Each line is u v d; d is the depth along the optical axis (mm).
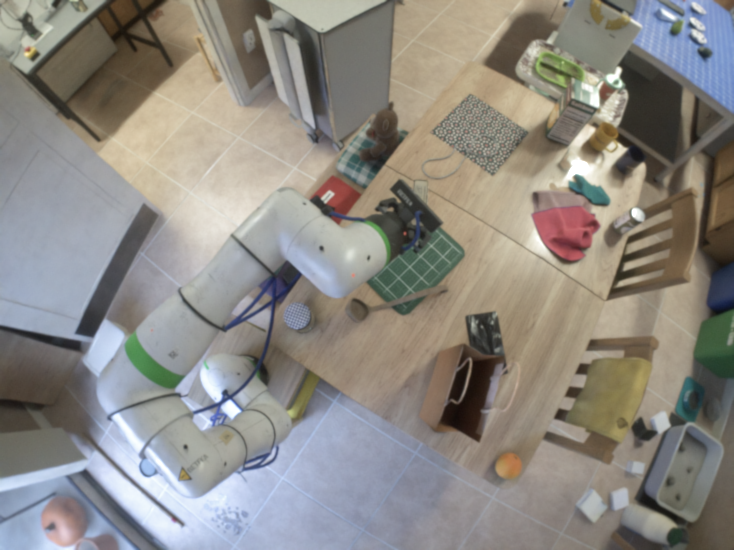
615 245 1133
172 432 504
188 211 1984
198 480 477
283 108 2195
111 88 2312
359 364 1022
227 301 575
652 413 1651
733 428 1460
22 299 1202
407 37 2408
